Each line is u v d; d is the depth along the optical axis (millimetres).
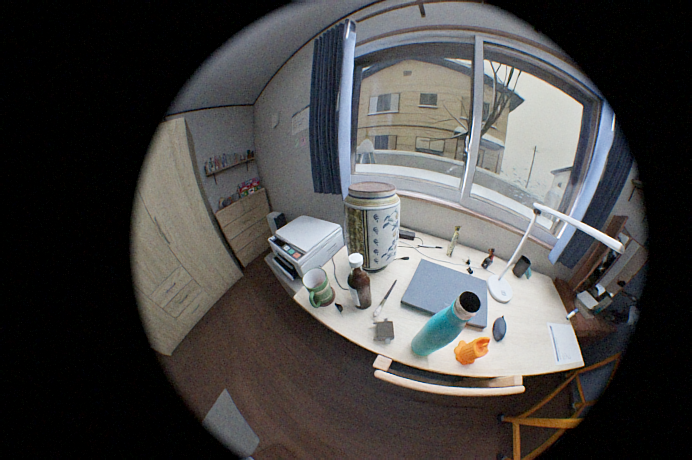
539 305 323
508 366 180
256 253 1372
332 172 684
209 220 502
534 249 480
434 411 373
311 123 500
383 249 412
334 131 520
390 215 363
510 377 124
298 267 511
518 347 217
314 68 227
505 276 499
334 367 632
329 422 264
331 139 539
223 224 746
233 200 934
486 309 348
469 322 319
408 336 319
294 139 710
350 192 341
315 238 606
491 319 335
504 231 545
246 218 1075
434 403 427
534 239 444
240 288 905
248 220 1096
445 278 469
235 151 693
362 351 778
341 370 624
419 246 659
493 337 278
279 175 1022
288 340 701
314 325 883
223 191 763
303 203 1075
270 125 672
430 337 194
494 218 561
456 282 453
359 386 542
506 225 518
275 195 1254
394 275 506
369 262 430
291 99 467
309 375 526
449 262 571
